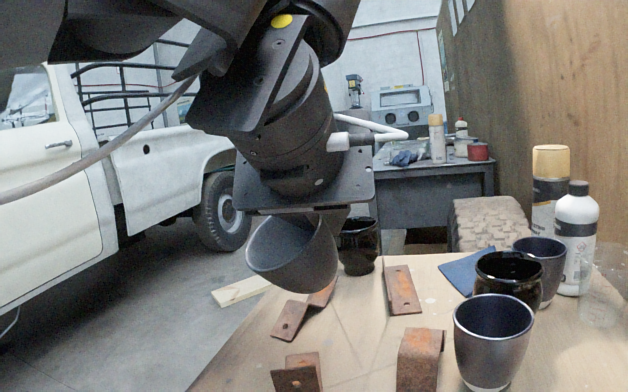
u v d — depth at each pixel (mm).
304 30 152
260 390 368
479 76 1527
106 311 2160
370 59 5223
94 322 2004
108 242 1729
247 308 2081
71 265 1478
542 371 314
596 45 443
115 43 111
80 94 1835
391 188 1541
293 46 145
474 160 1378
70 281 2782
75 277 2877
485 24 1214
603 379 269
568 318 388
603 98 459
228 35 112
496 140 1354
